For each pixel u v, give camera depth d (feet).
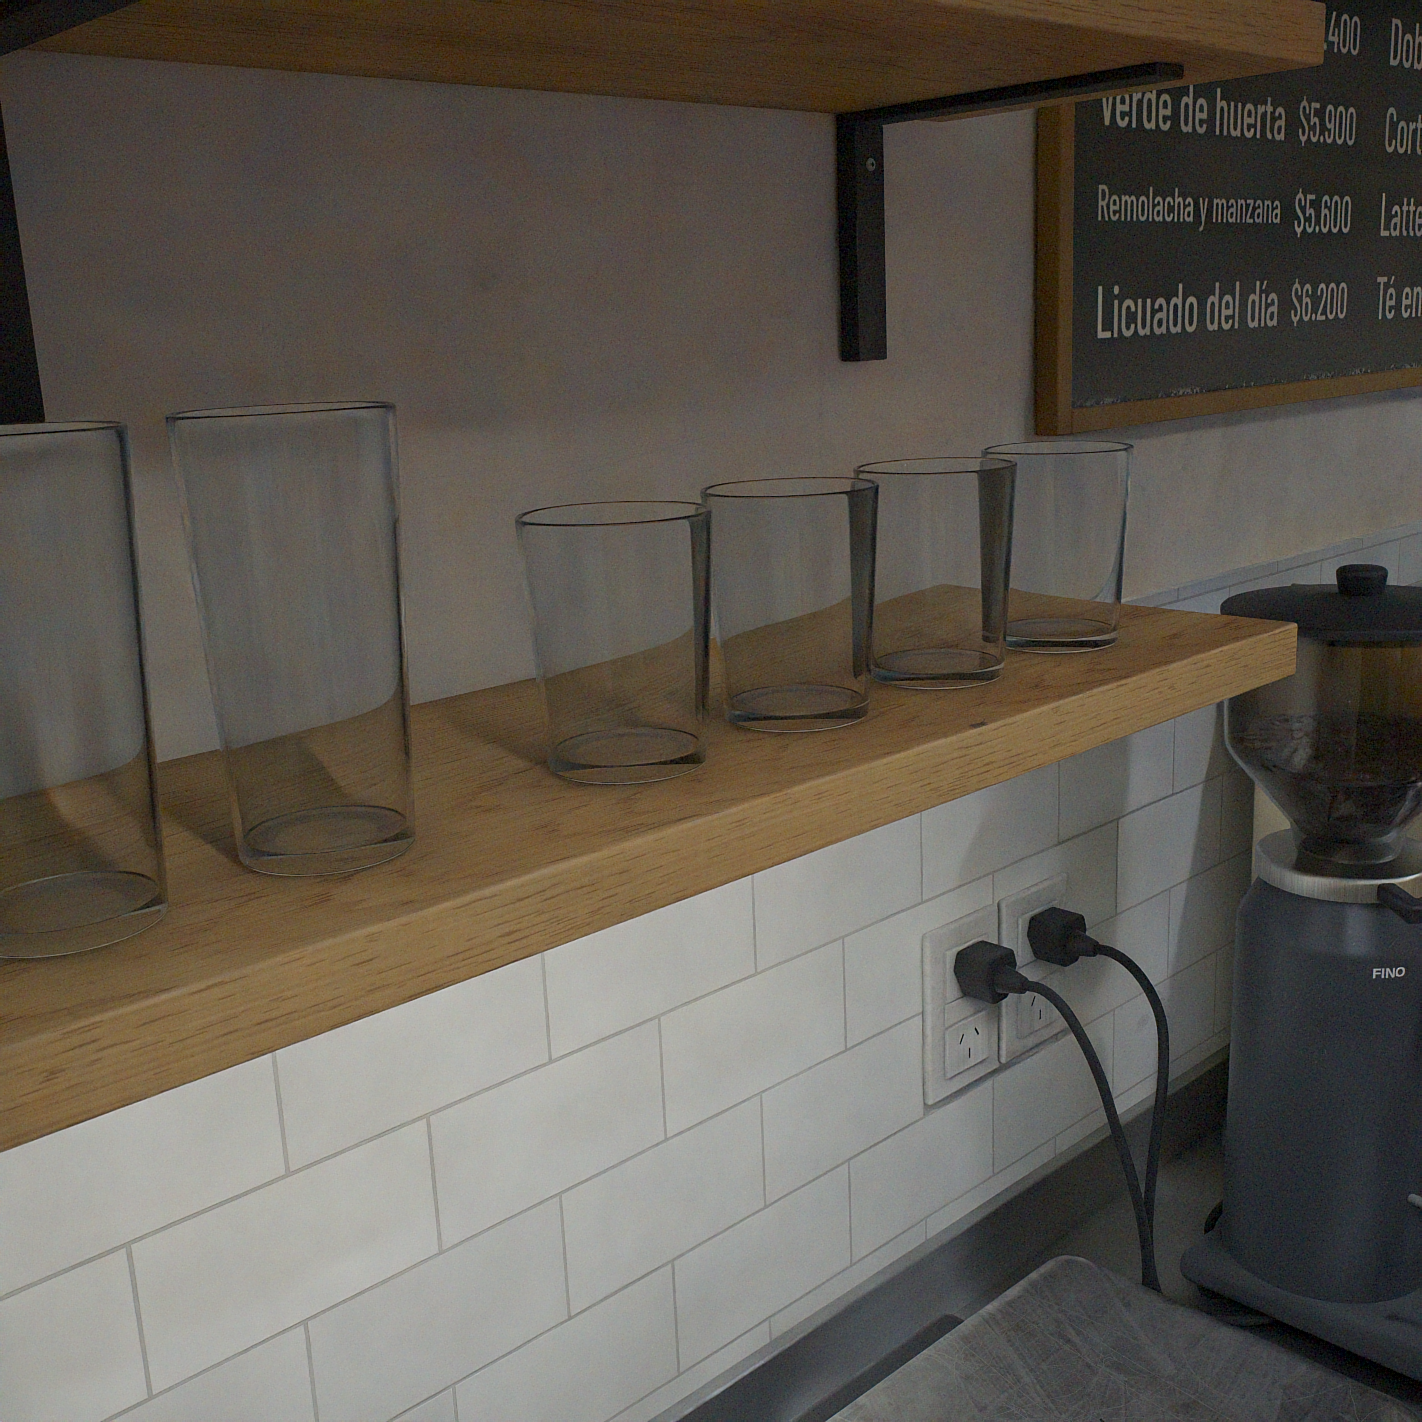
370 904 1.582
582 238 2.530
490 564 2.500
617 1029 2.795
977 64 2.355
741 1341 3.152
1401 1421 2.627
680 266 2.679
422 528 2.404
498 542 2.504
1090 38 2.168
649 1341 2.968
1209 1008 4.302
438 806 1.898
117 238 2.029
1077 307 3.403
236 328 2.156
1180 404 3.693
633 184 2.585
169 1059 1.399
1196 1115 4.256
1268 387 3.962
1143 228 3.530
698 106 2.655
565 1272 2.794
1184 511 3.899
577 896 1.698
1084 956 3.825
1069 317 3.346
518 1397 2.760
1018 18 1.997
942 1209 3.567
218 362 2.145
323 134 2.201
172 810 1.931
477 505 2.467
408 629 2.413
